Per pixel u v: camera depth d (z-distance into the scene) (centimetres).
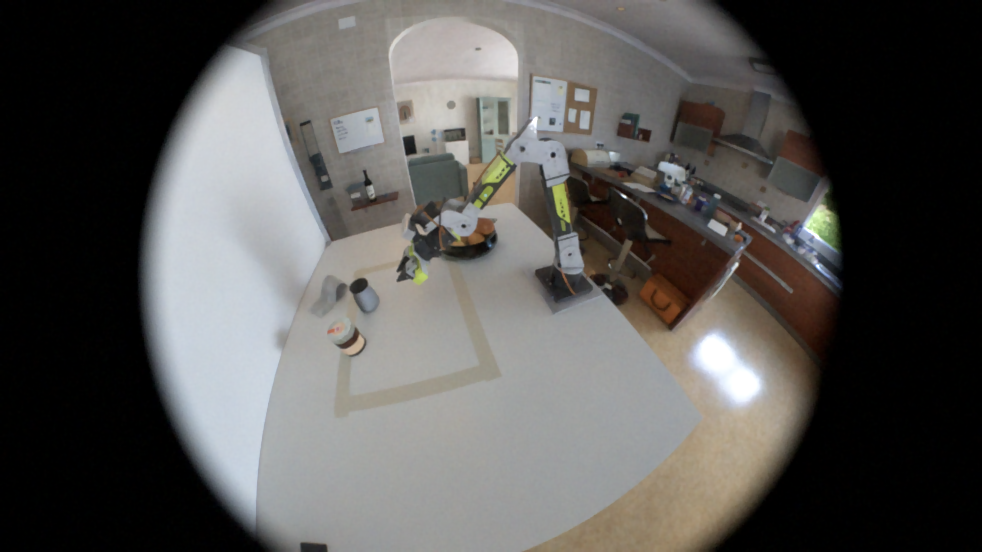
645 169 161.6
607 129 203.0
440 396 39.4
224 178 27.5
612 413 34.4
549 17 107.6
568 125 188.1
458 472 28.2
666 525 46.2
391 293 62.5
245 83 26.3
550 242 82.0
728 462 57.5
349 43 84.8
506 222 95.3
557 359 45.2
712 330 134.9
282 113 94.9
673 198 137.5
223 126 23.5
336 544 14.6
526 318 54.6
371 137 140.6
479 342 49.5
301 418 31.6
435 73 344.7
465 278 67.0
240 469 15.8
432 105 460.7
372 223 191.3
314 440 28.7
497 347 48.4
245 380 27.6
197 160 18.1
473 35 170.9
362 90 113.6
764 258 135.1
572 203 263.6
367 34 85.4
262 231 43.7
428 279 67.1
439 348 48.3
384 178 168.5
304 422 31.1
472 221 45.0
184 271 17.1
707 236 97.5
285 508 16.3
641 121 204.8
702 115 167.0
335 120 119.2
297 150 119.4
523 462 29.4
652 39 111.2
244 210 35.9
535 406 37.5
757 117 103.7
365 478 25.4
